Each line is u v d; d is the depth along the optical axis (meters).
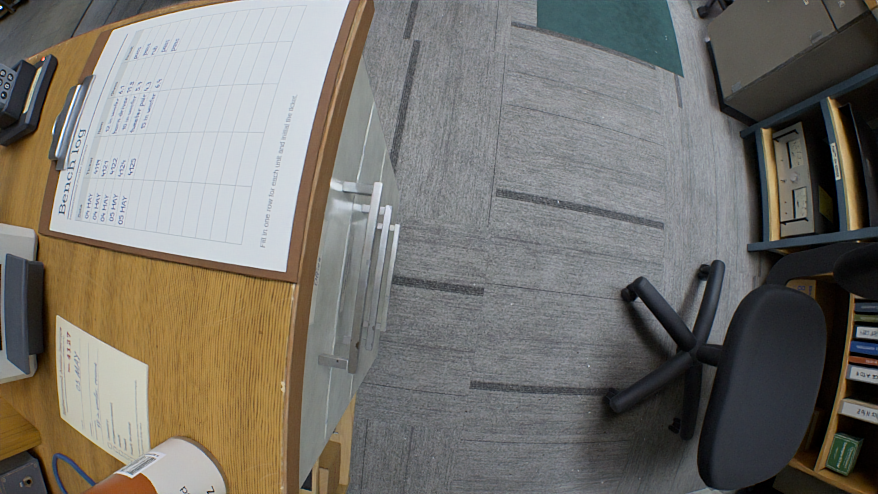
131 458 0.175
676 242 0.987
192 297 0.192
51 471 0.163
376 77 0.971
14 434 0.132
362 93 0.317
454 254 0.946
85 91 0.187
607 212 0.979
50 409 0.172
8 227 0.140
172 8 0.205
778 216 0.888
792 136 0.796
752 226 1.015
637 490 0.923
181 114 0.194
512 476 0.910
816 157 0.740
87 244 0.185
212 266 0.190
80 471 0.166
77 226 0.183
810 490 0.631
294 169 0.196
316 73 0.201
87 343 0.180
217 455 0.184
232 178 0.193
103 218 0.185
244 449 0.186
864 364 0.516
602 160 0.990
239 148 0.195
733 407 0.465
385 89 0.970
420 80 0.977
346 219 0.348
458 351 0.929
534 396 0.930
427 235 0.946
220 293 0.193
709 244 0.995
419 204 0.951
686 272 0.982
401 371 0.917
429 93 0.975
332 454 0.763
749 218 1.017
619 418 0.938
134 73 0.194
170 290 0.191
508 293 0.947
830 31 0.397
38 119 0.186
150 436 0.181
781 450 0.461
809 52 0.515
